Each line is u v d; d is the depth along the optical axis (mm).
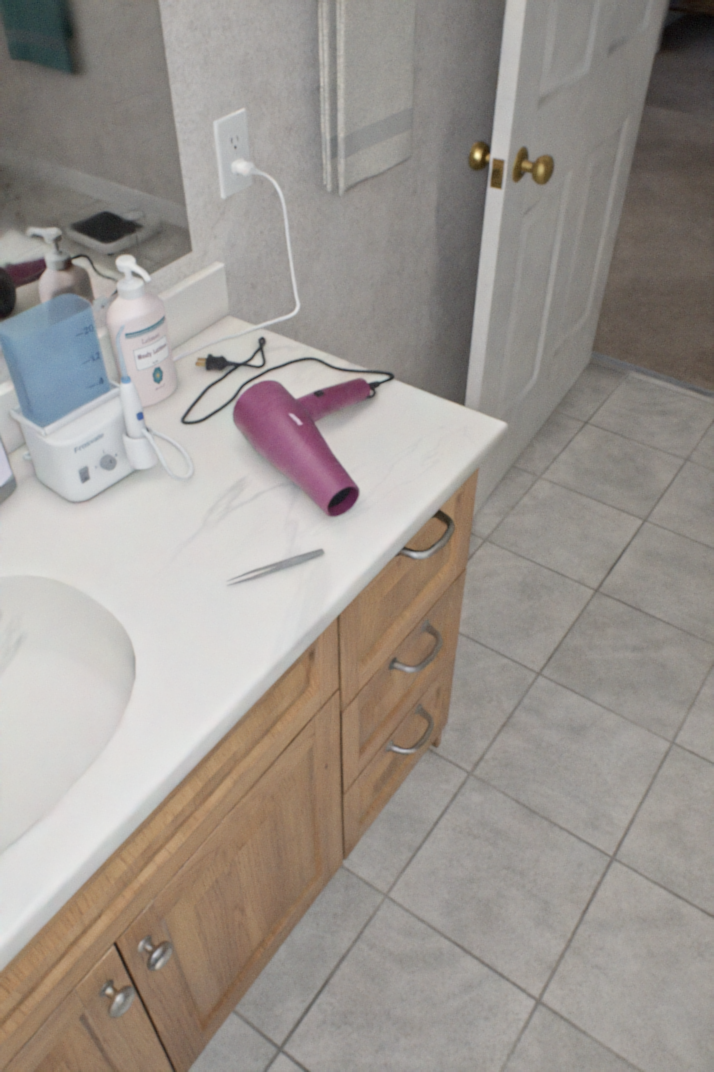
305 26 1365
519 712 1886
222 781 1017
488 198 1702
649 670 1965
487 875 1628
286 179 1474
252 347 1387
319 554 1049
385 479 1154
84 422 1084
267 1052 1419
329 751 1246
